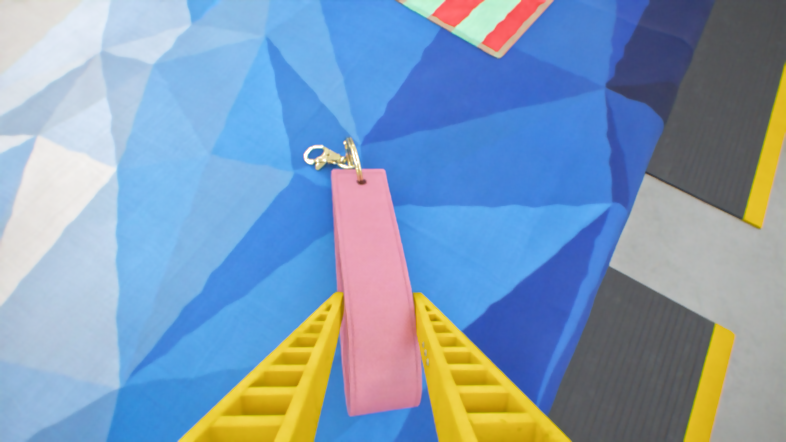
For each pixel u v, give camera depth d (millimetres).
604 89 277
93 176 234
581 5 309
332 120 257
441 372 105
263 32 285
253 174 239
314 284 215
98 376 192
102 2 290
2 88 256
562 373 205
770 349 1057
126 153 241
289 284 214
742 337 1066
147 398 190
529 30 297
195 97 260
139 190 232
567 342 207
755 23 1538
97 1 290
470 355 120
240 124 253
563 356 205
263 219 228
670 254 1152
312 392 100
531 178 246
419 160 248
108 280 211
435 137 255
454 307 213
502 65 282
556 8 307
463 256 224
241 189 235
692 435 958
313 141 250
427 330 138
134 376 193
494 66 281
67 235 220
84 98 256
